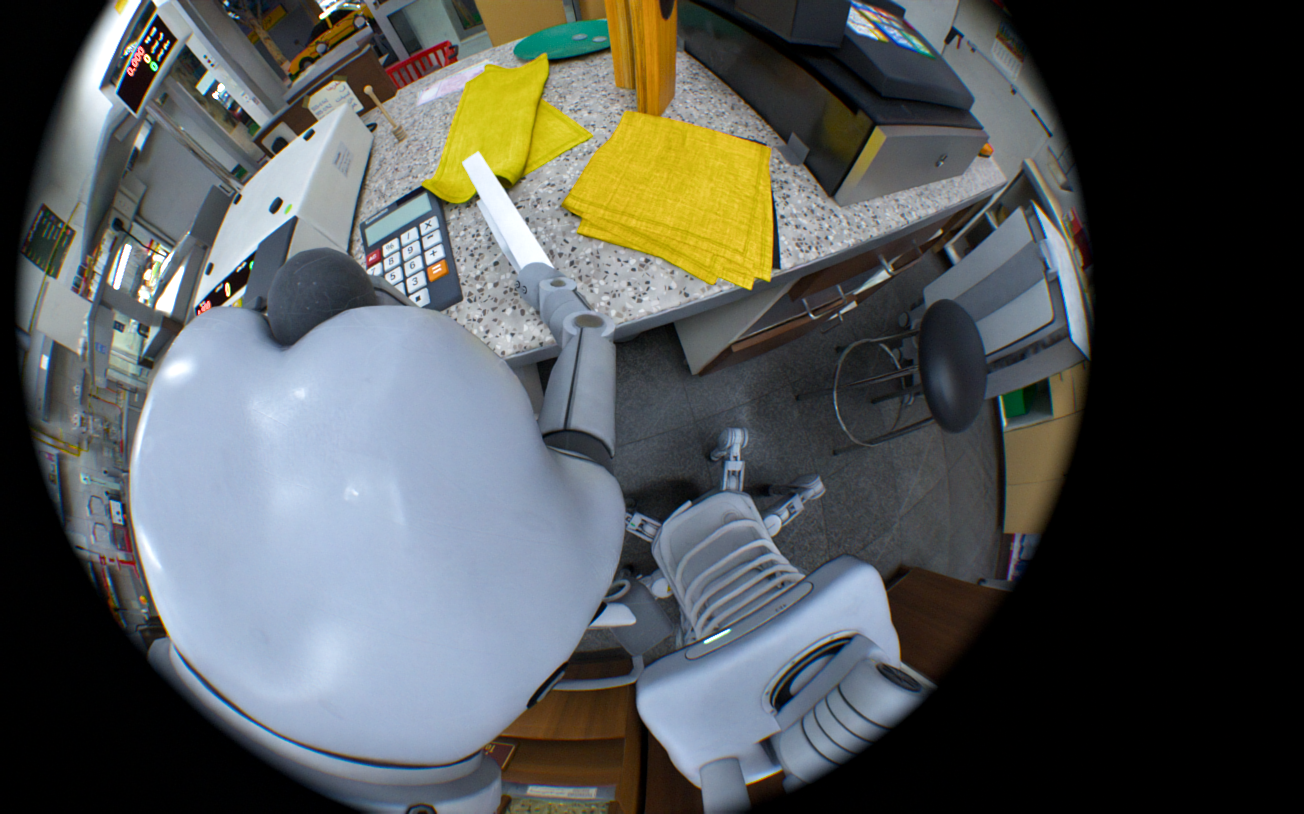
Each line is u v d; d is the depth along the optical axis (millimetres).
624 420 1029
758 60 240
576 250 270
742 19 226
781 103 243
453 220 318
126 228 292
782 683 96
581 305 114
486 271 282
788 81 215
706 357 757
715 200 249
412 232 300
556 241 278
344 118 347
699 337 777
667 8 204
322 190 293
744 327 498
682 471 916
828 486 738
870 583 125
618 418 1036
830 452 785
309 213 268
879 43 127
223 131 378
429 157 380
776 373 955
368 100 504
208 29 532
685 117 310
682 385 1028
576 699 422
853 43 135
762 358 989
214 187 438
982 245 320
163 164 319
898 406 737
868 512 628
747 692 109
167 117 174
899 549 482
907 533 496
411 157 392
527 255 202
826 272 278
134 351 747
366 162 399
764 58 229
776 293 368
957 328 316
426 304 269
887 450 694
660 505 888
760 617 177
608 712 346
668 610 714
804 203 238
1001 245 233
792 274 231
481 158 252
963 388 269
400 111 476
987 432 426
